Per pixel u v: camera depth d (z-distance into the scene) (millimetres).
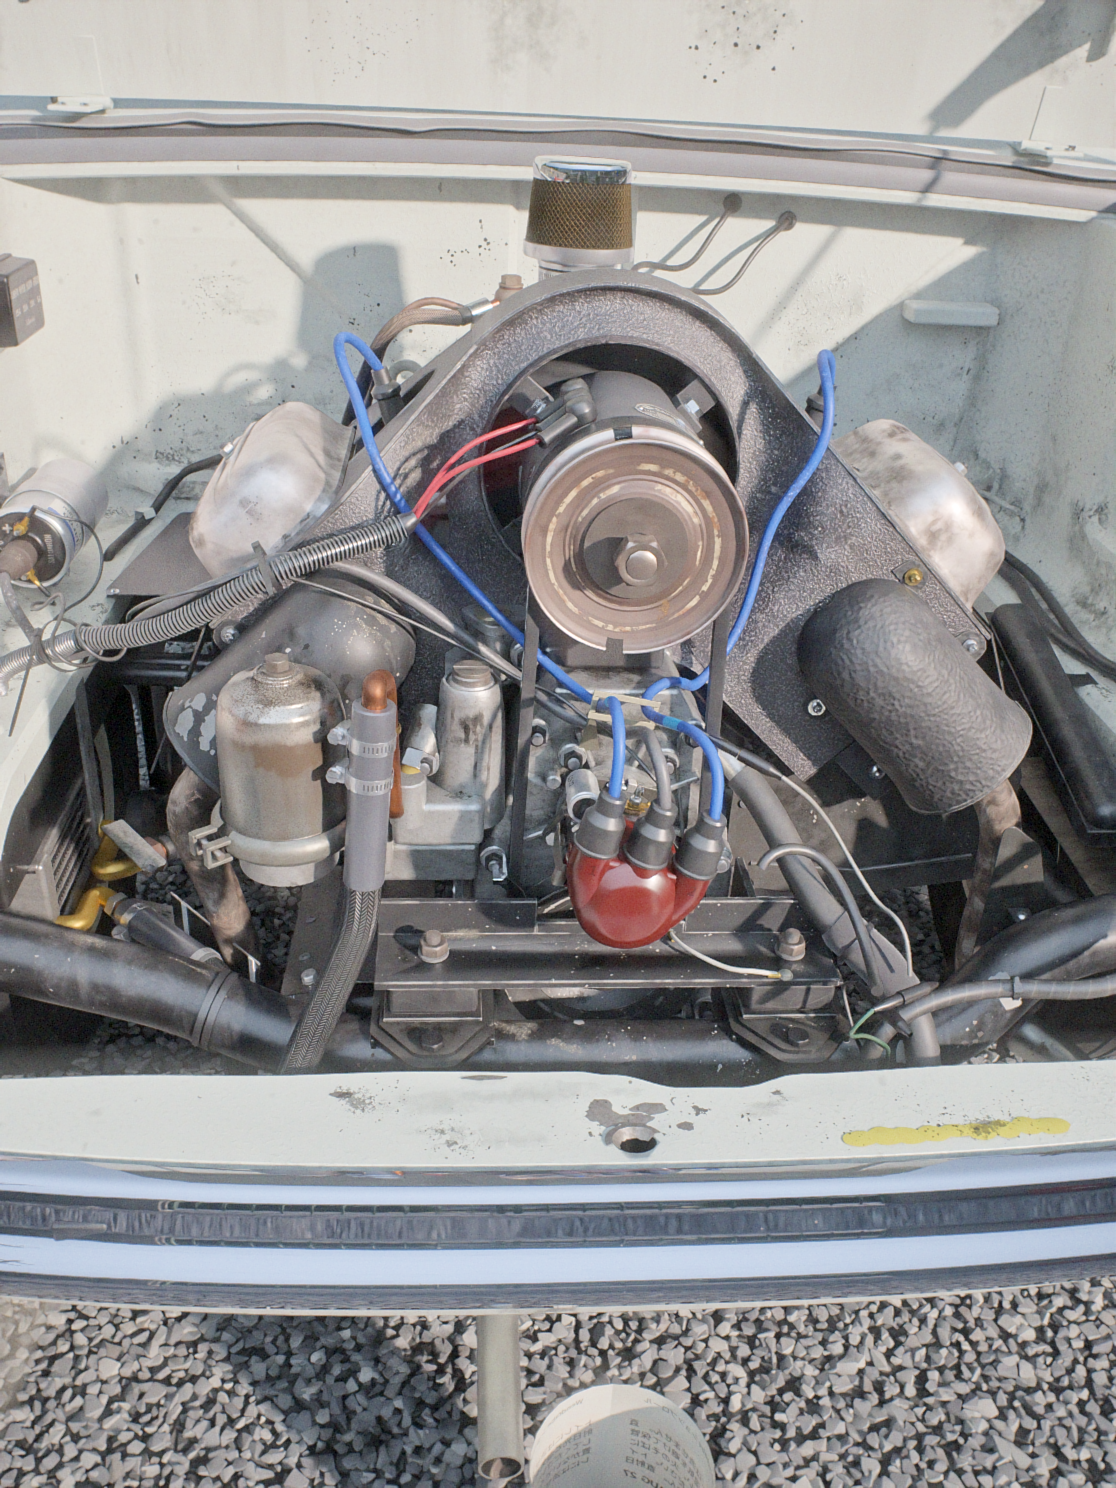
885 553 873
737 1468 1004
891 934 1611
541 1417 1033
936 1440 1031
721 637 802
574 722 836
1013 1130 765
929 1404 1062
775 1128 758
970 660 884
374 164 1104
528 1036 848
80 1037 1284
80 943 841
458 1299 704
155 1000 840
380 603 837
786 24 1096
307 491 851
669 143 1123
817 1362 1091
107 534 1236
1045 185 1151
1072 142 1161
